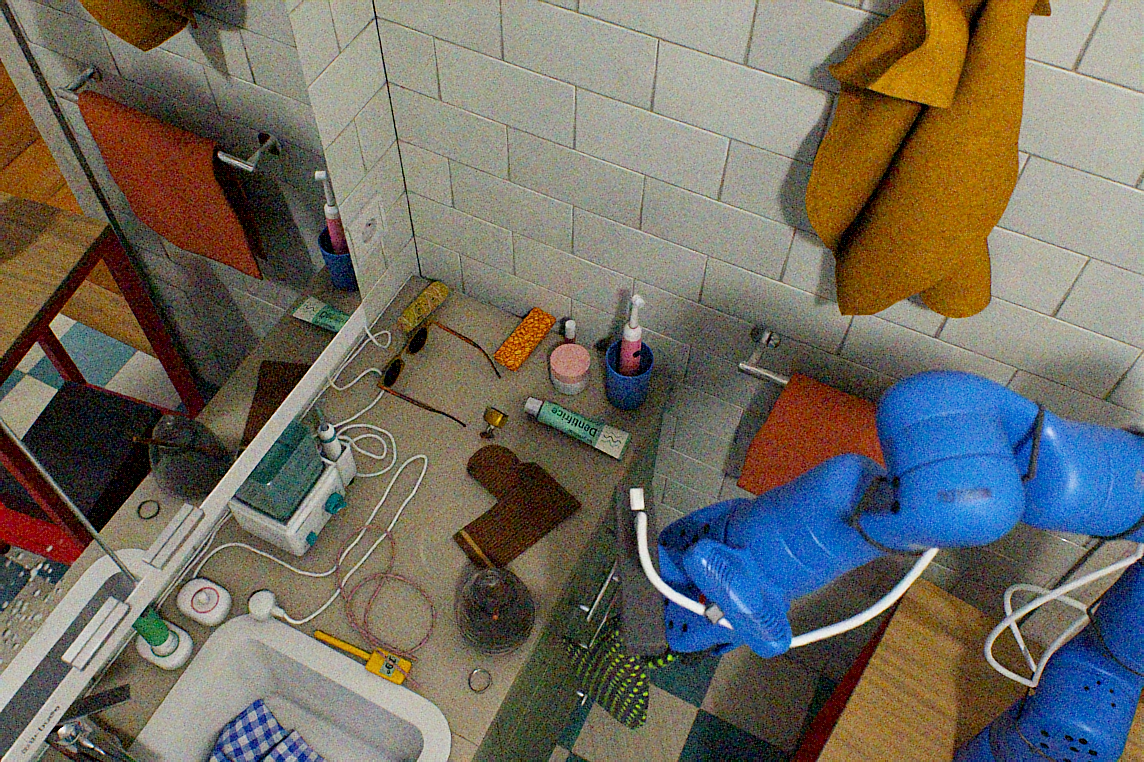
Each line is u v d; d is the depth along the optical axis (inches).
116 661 53.19
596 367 63.31
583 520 57.42
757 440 58.46
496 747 55.89
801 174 47.12
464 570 55.79
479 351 64.05
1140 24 35.22
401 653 52.99
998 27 33.40
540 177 55.79
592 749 83.43
